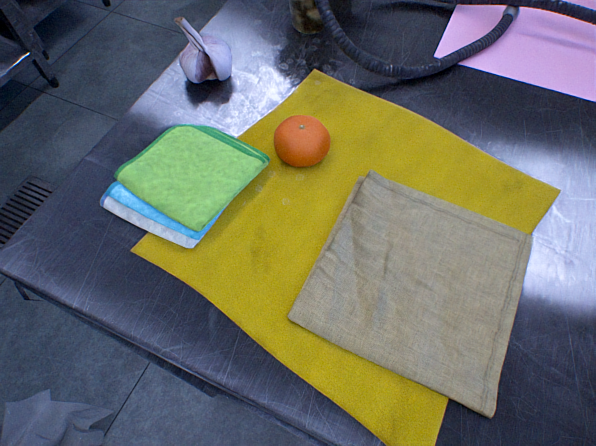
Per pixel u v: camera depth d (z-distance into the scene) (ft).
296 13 1.545
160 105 1.426
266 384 0.969
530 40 1.581
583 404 0.943
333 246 1.113
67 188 1.254
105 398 3.575
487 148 1.322
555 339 1.017
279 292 1.078
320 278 1.072
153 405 3.544
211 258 1.128
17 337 3.844
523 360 0.993
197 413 3.511
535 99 1.430
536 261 1.123
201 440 3.409
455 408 0.941
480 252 1.116
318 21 1.564
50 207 1.220
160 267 1.121
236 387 0.966
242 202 1.220
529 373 0.978
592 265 1.116
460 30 1.614
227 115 1.401
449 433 0.915
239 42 1.592
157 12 6.324
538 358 0.995
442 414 0.930
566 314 1.049
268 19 1.663
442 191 1.236
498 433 0.915
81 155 4.927
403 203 1.199
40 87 5.514
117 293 1.084
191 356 1.002
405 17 1.664
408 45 1.577
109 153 1.321
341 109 1.405
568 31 1.607
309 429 0.924
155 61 5.761
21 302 4.014
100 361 3.731
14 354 3.767
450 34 1.602
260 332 1.026
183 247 1.145
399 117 1.385
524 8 1.682
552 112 1.398
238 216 1.196
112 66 5.714
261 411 2.977
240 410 3.521
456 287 1.066
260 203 1.218
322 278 1.073
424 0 1.721
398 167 1.282
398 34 1.611
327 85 1.464
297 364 0.987
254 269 1.111
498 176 1.260
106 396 3.583
